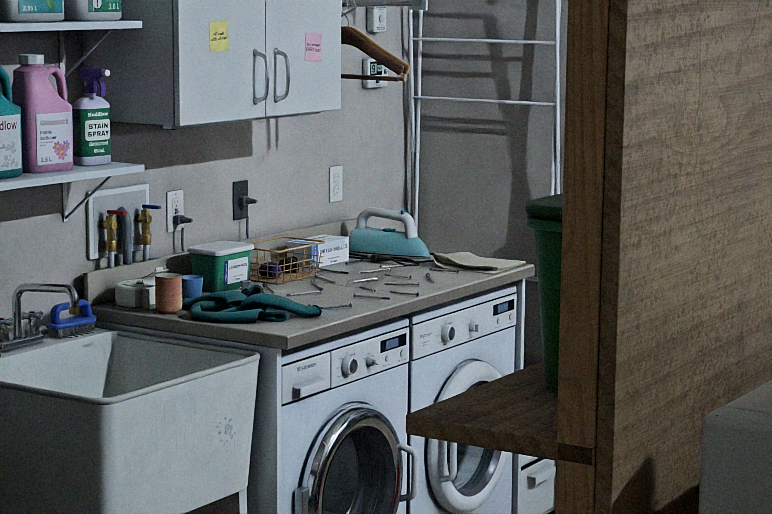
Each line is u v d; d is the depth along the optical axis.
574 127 1.399
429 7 5.679
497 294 5.061
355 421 4.380
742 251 1.632
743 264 1.638
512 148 5.579
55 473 3.769
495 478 5.068
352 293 4.649
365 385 4.492
